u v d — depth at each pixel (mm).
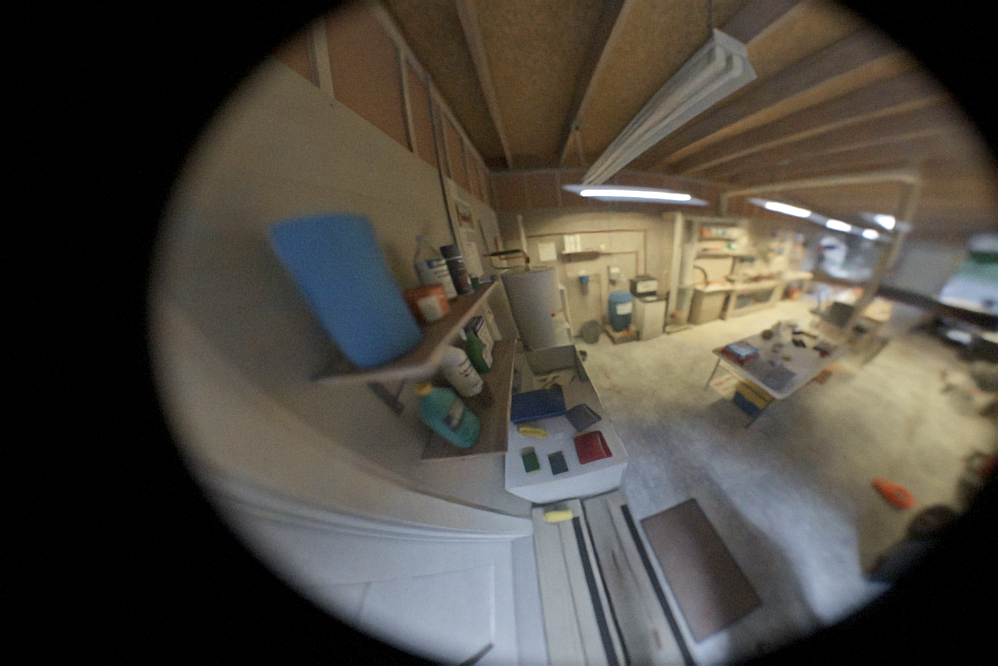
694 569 529
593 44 492
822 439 1076
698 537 692
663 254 3020
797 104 737
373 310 207
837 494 663
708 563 543
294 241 119
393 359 237
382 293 219
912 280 3190
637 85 834
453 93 724
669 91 323
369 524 158
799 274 3879
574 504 805
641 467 1233
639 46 520
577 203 2335
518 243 2377
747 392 1529
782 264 4074
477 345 643
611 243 2694
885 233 3581
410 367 225
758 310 3818
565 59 606
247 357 105
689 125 1308
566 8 317
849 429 1059
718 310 3318
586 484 754
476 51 389
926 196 1120
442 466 395
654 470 1195
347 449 192
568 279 2808
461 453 368
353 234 170
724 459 1175
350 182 268
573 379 1669
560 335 1836
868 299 1338
